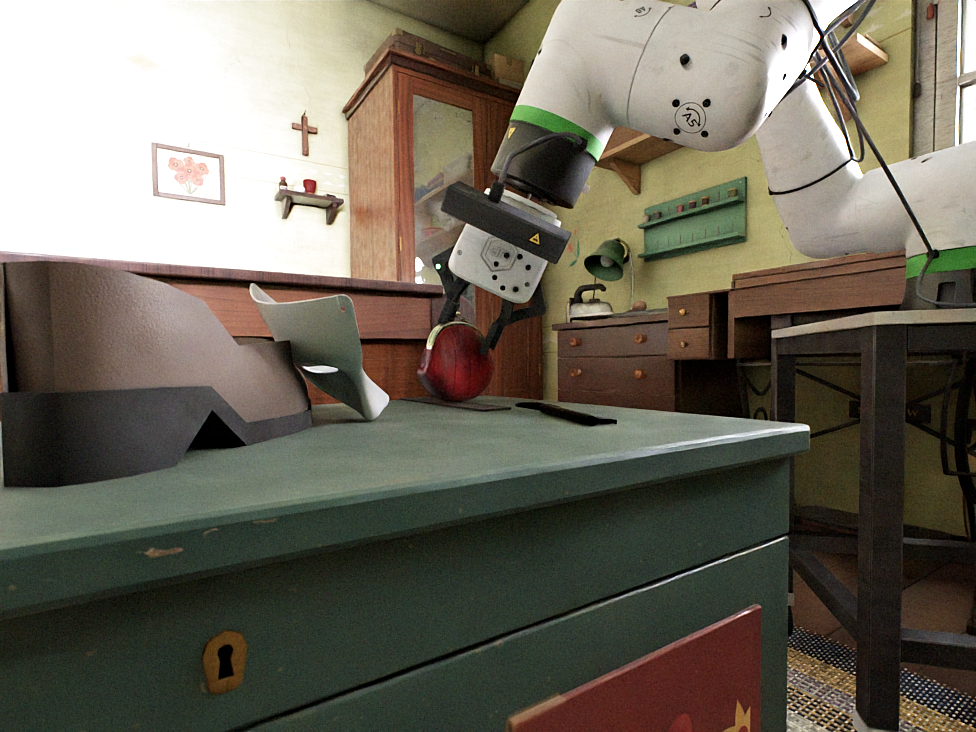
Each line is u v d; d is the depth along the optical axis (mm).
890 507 608
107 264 578
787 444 359
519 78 2748
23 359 215
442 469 234
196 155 2394
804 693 824
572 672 270
